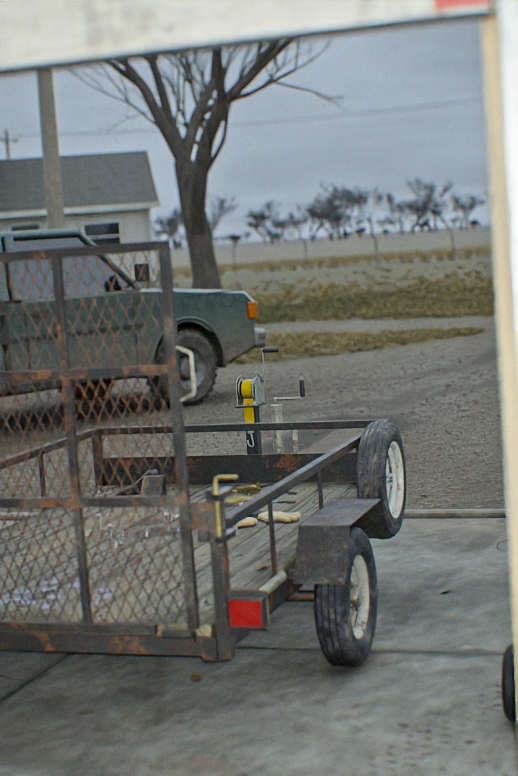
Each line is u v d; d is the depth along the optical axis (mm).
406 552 7053
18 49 2529
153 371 4180
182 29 2426
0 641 4512
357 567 5336
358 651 5145
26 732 4750
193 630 4262
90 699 5062
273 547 4837
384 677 5075
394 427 6053
